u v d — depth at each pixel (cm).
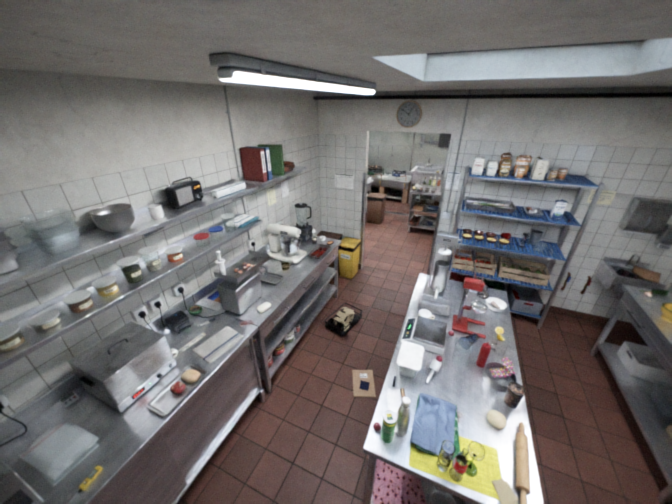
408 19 51.4
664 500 189.6
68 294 159.1
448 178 348.8
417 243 550.2
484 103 302.4
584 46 153.4
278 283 271.0
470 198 341.9
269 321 238.6
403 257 499.5
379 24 54.7
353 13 48.0
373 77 163.9
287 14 48.5
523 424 147.8
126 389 156.6
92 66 115.4
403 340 190.4
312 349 312.4
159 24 54.6
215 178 241.0
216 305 241.4
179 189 191.4
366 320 354.2
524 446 136.9
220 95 230.0
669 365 204.4
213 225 247.6
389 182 757.2
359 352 308.6
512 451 139.9
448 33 61.7
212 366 185.3
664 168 268.0
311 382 275.3
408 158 782.3
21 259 132.5
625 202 290.3
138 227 166.8
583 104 271.6
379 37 65.3
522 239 318.7
